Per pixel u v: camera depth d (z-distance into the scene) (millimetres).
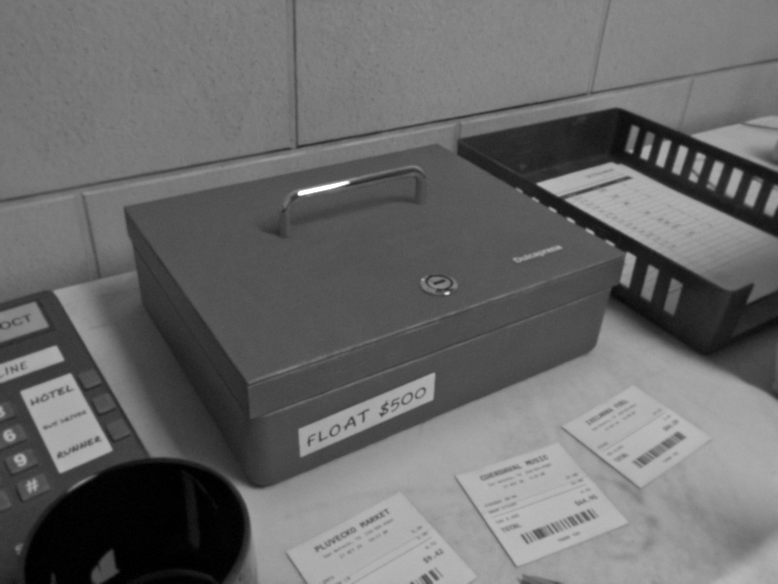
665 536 429
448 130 803
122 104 598
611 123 901
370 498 443
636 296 620
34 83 554
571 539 423
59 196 607
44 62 551
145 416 493
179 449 469
